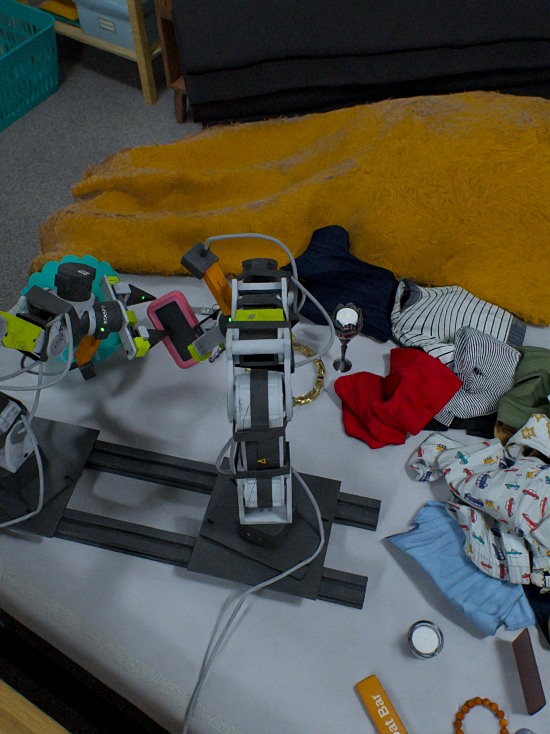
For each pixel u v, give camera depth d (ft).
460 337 4.456
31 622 3.870
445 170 4.722
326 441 4.294
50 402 4.472
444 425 4.314
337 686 3.490
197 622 3.673
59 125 9.269
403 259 4.759
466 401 4.308
